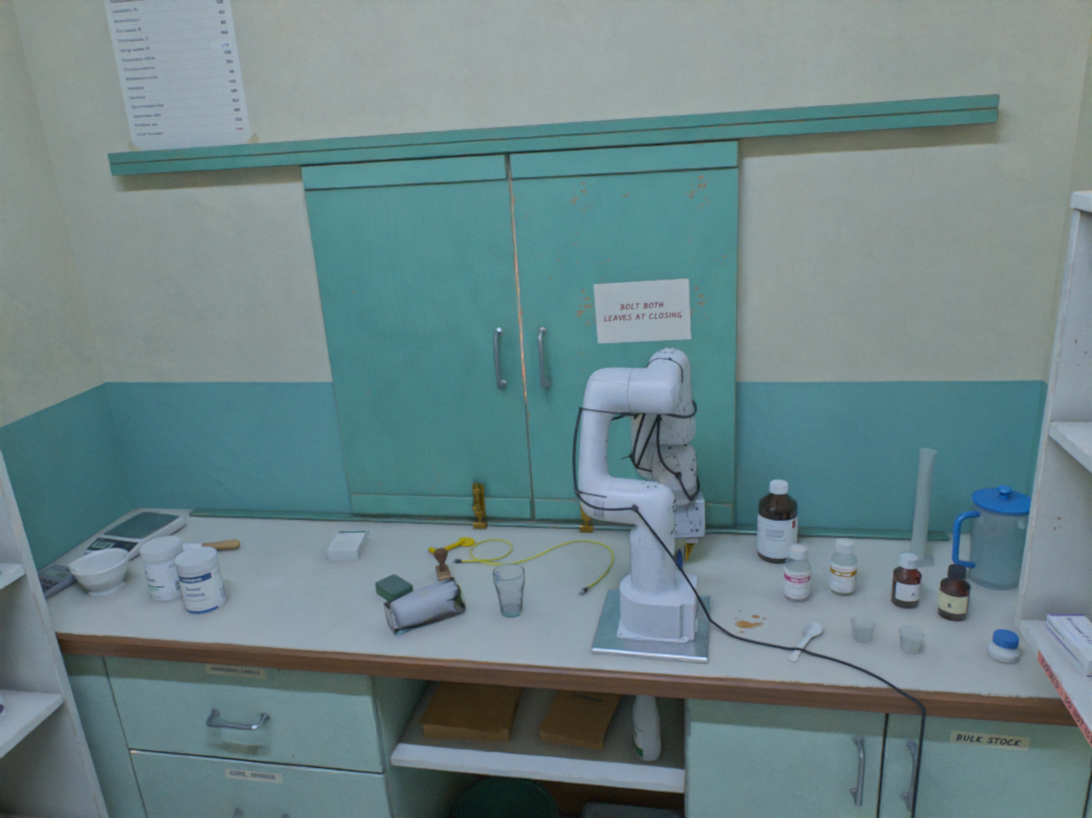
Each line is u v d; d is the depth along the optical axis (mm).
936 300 1642
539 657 1450
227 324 1962
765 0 1526
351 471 1989
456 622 1572
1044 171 1531
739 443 1818
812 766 1410
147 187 1884
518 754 1615
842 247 1643
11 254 1803
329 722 1586
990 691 1294
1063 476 1112
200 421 2066
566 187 1671
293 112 1763
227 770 1681
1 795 1730
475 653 1473
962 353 1666
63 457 1950
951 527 1789
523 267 1743
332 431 2004
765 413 1784
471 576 1736
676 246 1668
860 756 1346
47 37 1812
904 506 1794
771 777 1434
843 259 1650
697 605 1559
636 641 1461
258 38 1725
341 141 1711
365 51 1693
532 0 1601
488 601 1637
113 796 1774
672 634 1447
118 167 1826
